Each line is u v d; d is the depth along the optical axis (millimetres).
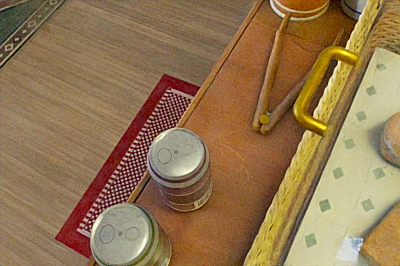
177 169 339
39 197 1492
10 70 1831
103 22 1942
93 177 1516
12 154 1599
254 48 545
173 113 1627
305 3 531
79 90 1738
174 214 433
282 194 346
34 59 1854
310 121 310
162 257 355
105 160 1549
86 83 1755
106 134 1610
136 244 309
